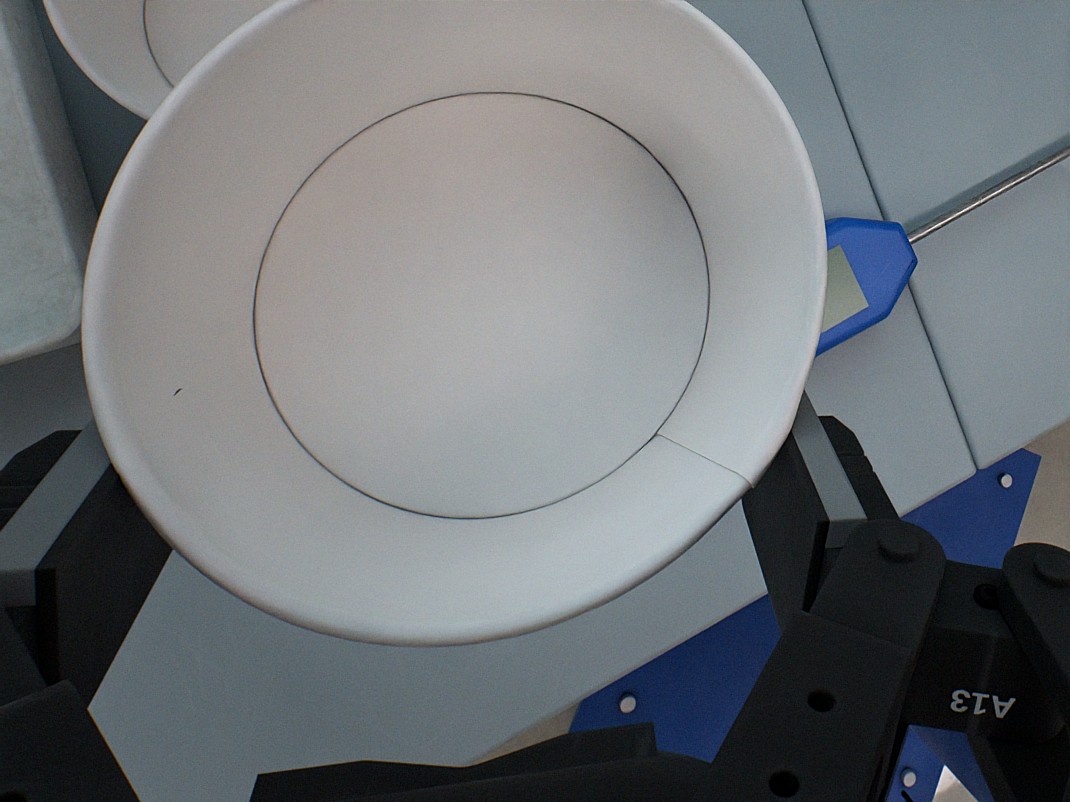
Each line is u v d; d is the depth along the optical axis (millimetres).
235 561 107
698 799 72
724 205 168
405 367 157
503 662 293
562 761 81
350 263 158
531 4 145
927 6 376
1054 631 105
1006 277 376
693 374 175
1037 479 1377
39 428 257
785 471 132
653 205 179
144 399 112
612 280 173
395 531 142
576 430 165
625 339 172
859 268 333
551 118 175
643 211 178
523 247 169
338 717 275
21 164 258
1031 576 113
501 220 168
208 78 116
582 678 301
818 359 343
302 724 272
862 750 79
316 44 131
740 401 148
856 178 356
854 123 359
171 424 116
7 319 254
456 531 149
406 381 157
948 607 113
